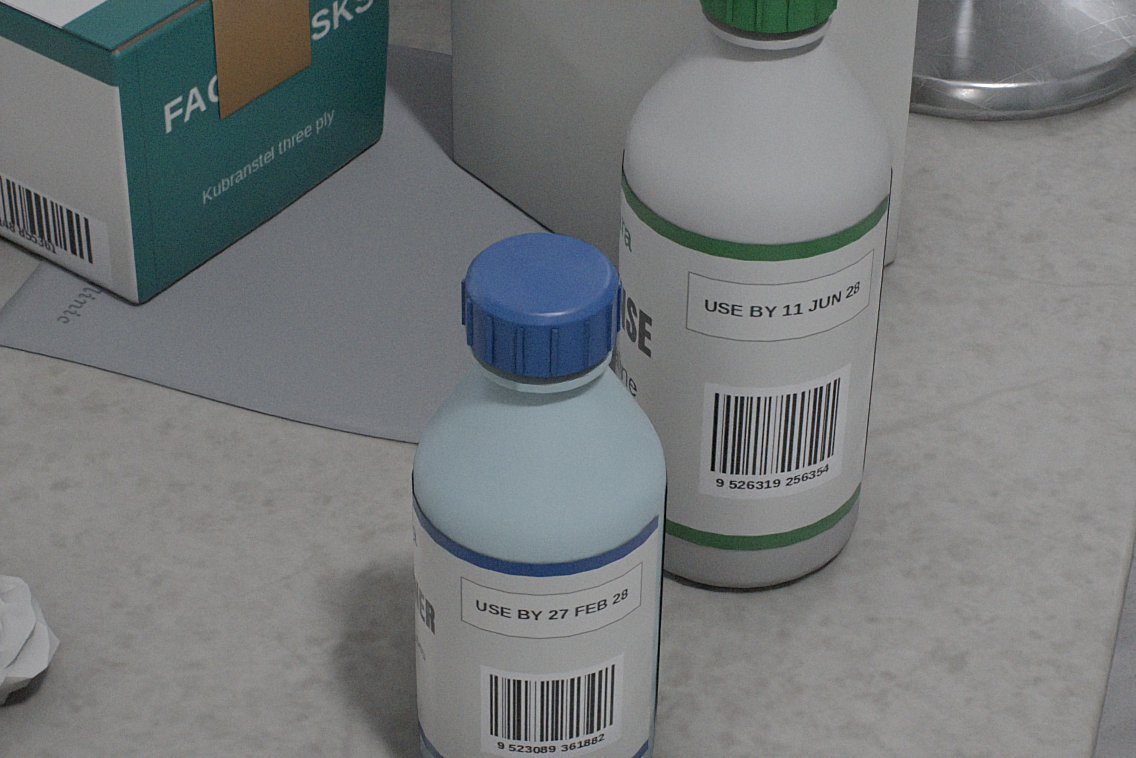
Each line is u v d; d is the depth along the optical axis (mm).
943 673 716
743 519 720
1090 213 869
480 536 620
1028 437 787
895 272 844
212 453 777
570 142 828
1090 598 737
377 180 875
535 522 616
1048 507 765
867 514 761
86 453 776
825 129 667
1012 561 748
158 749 691
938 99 904
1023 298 836
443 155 886
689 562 732
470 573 627
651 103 683
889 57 796
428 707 666
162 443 780
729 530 722
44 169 817
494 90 849
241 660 716
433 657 654
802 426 705
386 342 814
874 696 709
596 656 641
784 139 664
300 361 807
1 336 814
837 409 709
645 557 635
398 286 834
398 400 794
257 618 727
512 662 638
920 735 699
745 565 729
